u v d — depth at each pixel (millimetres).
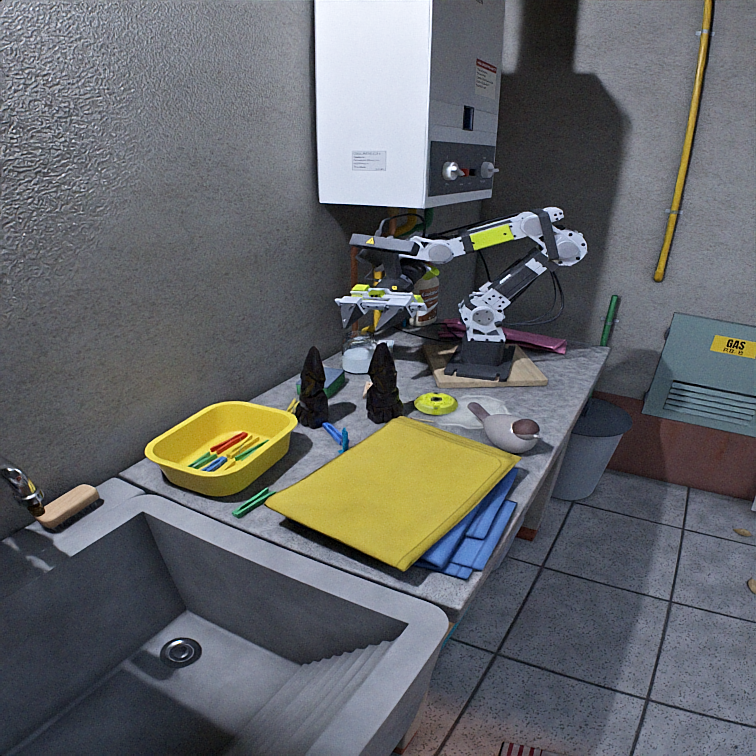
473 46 873
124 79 580
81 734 595
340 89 856
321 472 733
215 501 734
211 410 868
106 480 776
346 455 772
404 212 1335
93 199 616
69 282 629
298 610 640
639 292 1696
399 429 840
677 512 1824
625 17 1259
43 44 475
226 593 718
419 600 571
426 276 1106
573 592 1484
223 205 813
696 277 1580
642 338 1771
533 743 1023
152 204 697
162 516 697
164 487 760
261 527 685
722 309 1590
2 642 535
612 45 1321
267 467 802
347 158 926
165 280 766
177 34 611
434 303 1436
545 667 1233
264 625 718
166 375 828
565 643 1305
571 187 1618
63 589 608
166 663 729
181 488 759
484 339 1112
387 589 587
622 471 2079
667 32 1234
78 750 570
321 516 642
